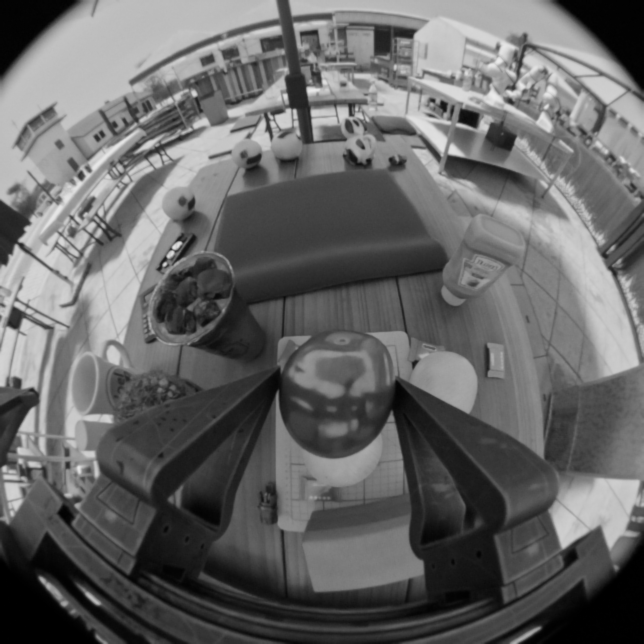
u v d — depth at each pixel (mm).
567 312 958
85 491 168
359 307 310
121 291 1443
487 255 187
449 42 2156
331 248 346
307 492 212
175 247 394
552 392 770
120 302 1393
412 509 54
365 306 310
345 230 365
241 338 223
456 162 1715
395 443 231
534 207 1403
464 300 278
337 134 2086
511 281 1112
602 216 935
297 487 220
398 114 2422
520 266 1148
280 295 324
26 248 857
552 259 1143
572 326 912
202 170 562
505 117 858
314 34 2958
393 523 141
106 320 1345
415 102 2861
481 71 2909
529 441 397
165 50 1957
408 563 110
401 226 357
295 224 383
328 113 2531
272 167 498
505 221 1329
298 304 322
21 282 773
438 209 380
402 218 364
